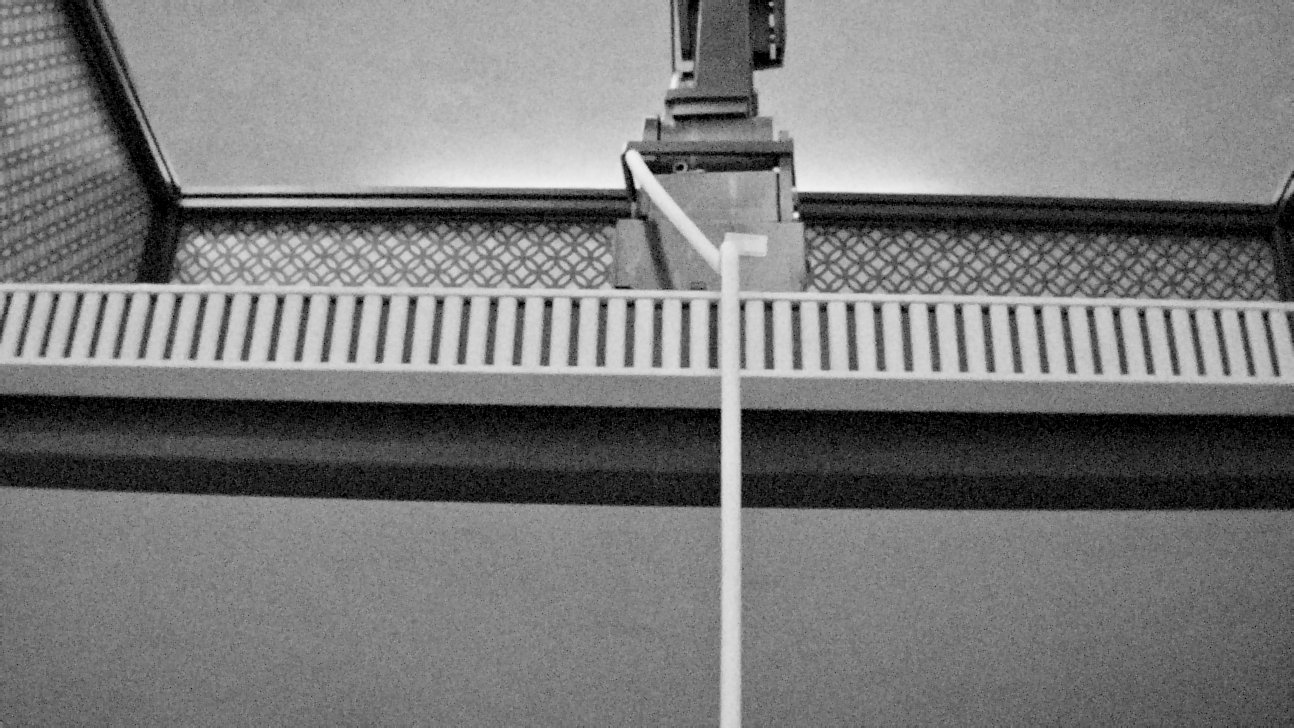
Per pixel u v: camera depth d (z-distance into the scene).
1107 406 0.689
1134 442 0.699
